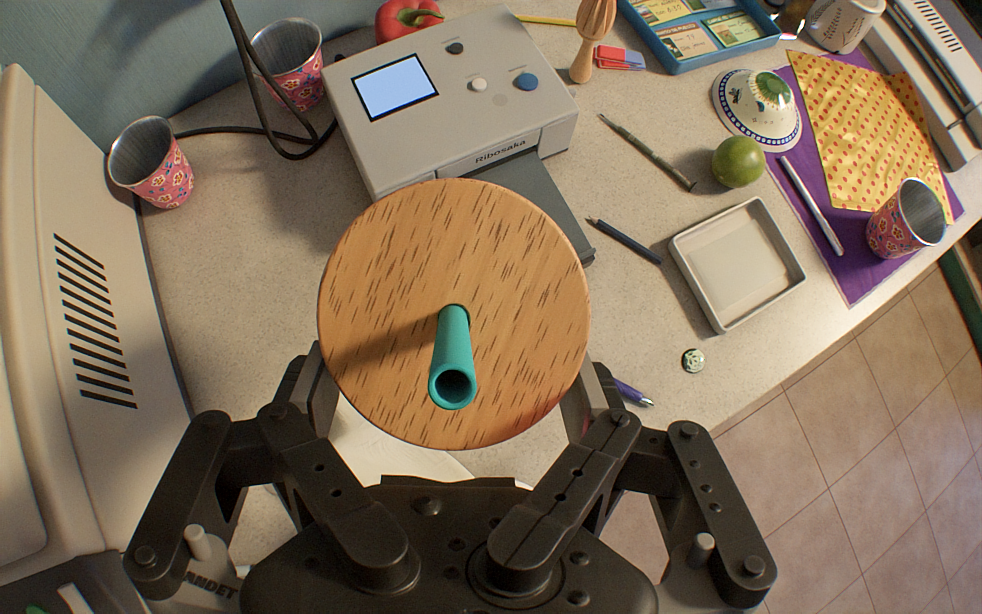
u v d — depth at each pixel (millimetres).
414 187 155
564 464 123
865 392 1313
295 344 527
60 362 296
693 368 535
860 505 1224
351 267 156
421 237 157
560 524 104
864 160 624
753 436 1272
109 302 404
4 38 340
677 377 536
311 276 547
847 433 1280
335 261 156
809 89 650
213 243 552
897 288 577
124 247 477
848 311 565
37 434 242
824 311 563
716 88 632
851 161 621
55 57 408
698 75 642
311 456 119
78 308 346
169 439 418
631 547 1189
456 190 156
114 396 355
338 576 97
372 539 96
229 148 584
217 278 541
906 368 1338
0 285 263
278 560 98
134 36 459
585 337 164
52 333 299
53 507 230
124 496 307
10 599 214
